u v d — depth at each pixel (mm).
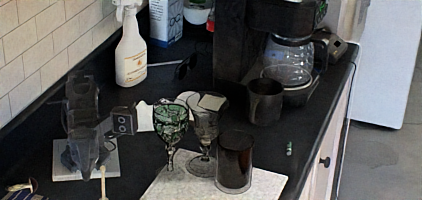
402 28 3161
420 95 3761
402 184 3057
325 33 2102
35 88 1597
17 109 1542
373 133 3411
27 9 1498
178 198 1456
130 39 1818
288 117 1764
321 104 1827
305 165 1583
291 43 1756
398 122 3388
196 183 1504
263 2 1688
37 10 1537
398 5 3118
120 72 1844
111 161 1545
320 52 2032
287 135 1691
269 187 1501
